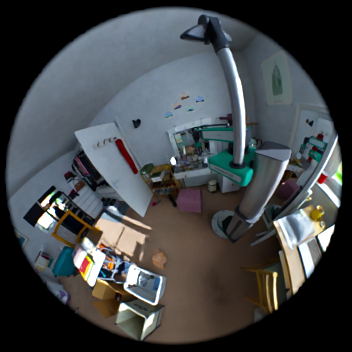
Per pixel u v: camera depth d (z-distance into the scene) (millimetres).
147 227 1494
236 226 618
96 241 1386
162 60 556
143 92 957
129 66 488
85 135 772
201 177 1849
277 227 309
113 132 1266
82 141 738
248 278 385
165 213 1657
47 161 880
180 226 1331
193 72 697
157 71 728
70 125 809
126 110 1159
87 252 559
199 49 394
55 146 843
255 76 425
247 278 392
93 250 570
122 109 1147
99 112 1165
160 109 1123
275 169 217
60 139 847
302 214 198
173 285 607
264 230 725
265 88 415
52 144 708
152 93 965
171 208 1716
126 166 1527
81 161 1507
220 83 726
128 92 951
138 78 800
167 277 713
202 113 1073
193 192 1294
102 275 625
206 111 1042
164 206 1822
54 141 710
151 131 1377
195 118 1141
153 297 433
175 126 1268
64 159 1556
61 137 832
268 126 684
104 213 2254
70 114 600
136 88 911
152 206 1935
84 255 491
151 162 1809
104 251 1131
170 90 919
